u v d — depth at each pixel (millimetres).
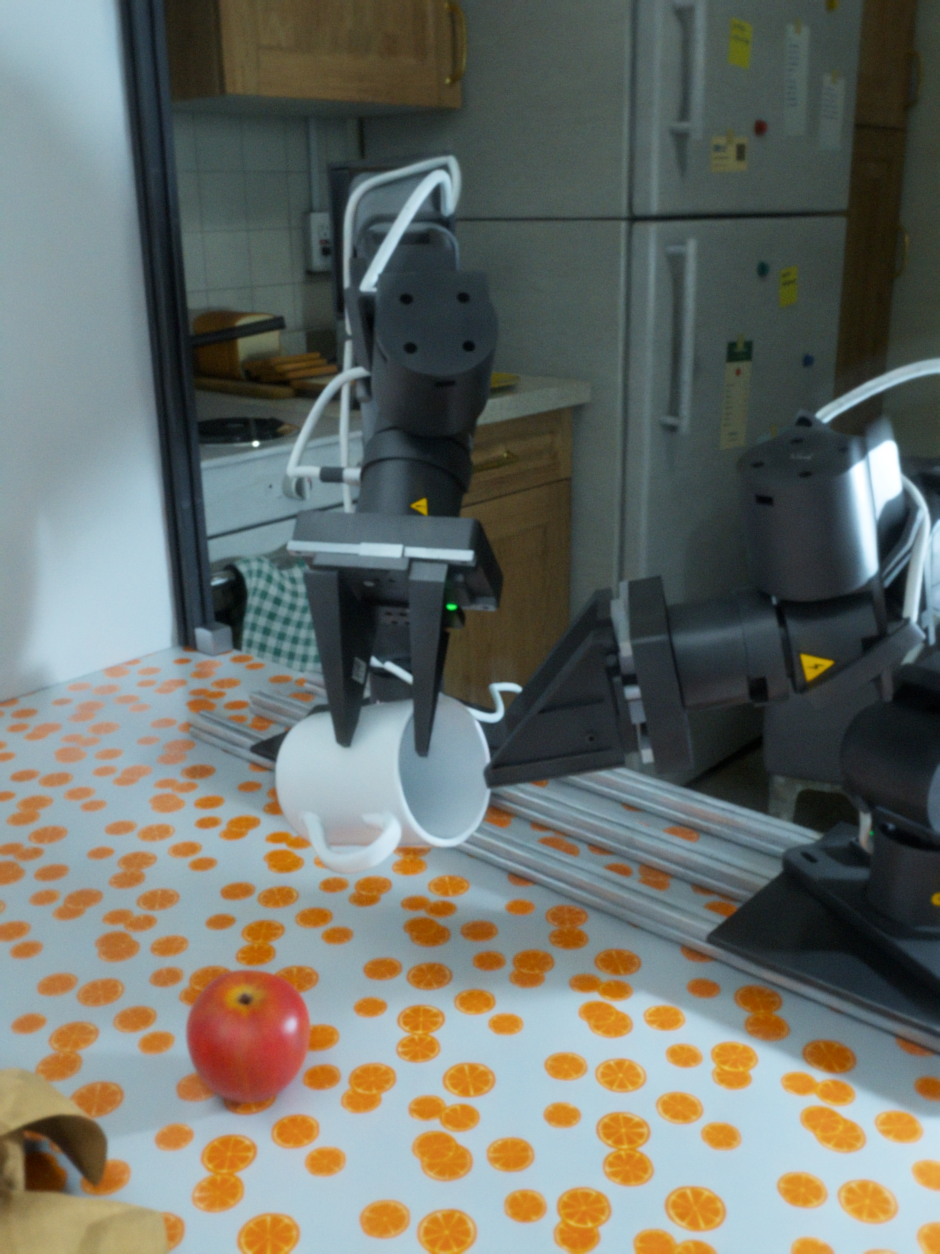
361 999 724
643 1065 664
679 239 2151
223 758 1044
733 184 2244
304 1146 609
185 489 1245
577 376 2277
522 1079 655
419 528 619
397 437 646
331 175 864
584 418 2292
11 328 1097
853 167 2914
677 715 578
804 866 790
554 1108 633
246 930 795
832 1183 579
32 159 1077
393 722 646
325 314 2545
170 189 1157
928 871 698
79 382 1161
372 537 623
